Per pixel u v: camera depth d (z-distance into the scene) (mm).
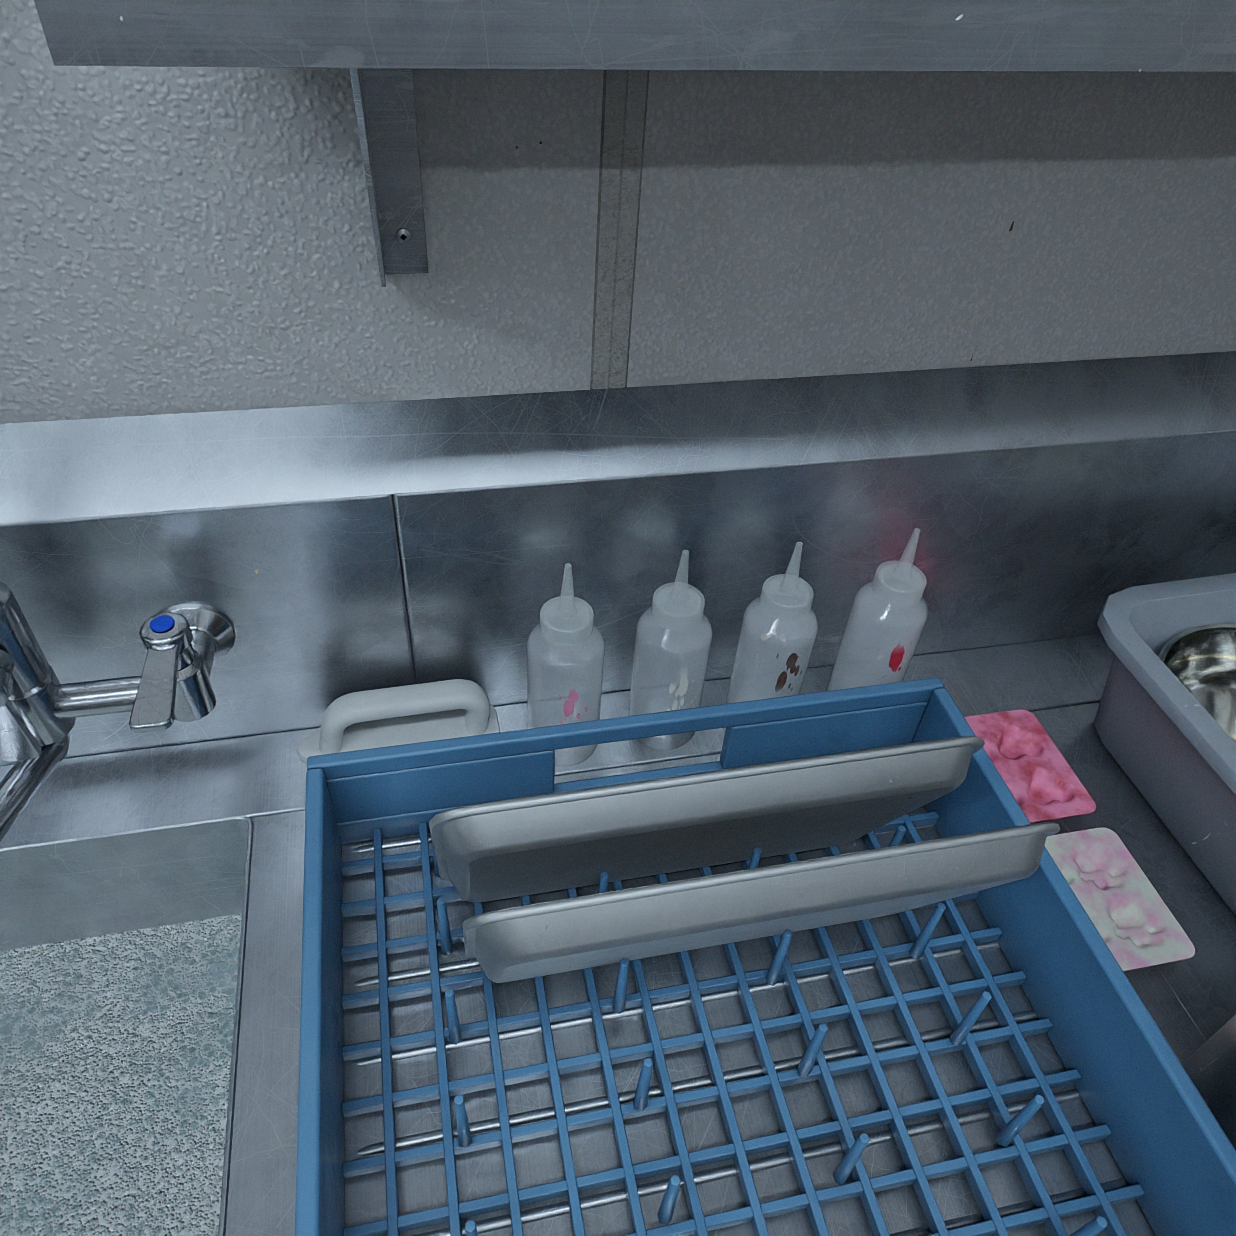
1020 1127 579
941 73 615
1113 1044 601
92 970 803
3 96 520
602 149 602
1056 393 789
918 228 686
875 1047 656
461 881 601
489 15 315
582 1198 580
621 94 582
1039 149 664
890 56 351
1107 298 762
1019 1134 606
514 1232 551
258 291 619
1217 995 701
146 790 775
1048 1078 634
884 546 827
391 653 791
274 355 650
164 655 636
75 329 611
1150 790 811
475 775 725
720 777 526
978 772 719
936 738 775
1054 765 831
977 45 354
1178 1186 558
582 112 586
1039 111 646
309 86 546
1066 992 642
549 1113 613
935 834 789
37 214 562
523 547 743
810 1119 622
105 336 618
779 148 626
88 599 692
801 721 766
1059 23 355
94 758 795
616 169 612
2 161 540
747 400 739
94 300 601
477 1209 560
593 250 647
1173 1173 561
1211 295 781
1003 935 709
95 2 292
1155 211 717
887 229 681
